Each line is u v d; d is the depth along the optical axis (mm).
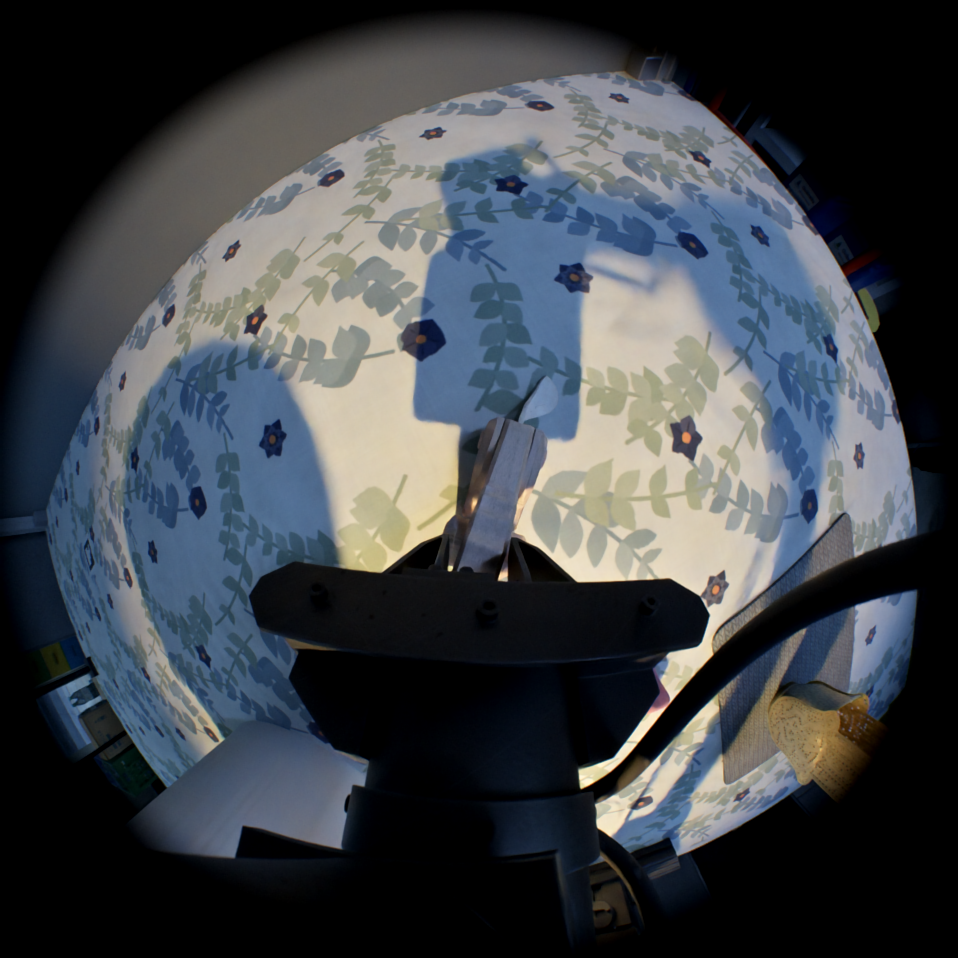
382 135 210
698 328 196
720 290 189
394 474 227
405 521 228
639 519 211
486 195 207
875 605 173
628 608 59
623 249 198
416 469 225
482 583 66
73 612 345
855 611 180
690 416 202
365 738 59
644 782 219
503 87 189
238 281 236
